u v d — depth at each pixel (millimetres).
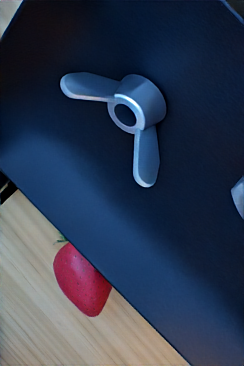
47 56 246
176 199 257
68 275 286
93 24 229
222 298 272
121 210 272
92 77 227
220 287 271
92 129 261
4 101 264
